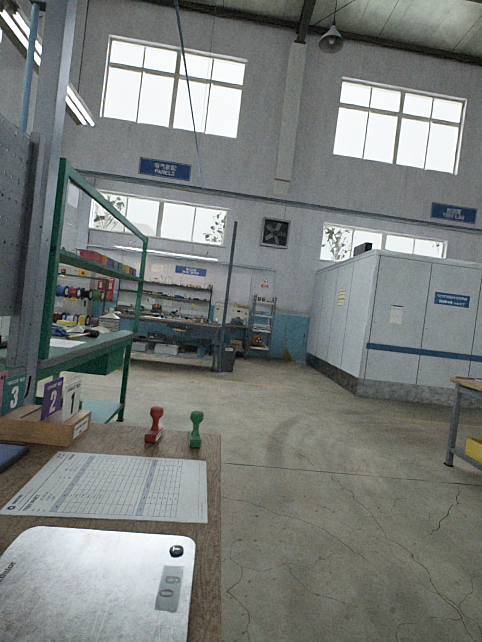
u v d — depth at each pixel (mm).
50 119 1386
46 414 745
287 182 8769
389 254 5667
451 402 5821
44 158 1388
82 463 656
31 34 1396
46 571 377
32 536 427
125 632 320
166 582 381
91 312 8729
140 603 352
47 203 1412
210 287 8700
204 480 648
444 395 5808
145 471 655
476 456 2870
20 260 1306
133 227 2713
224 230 9033
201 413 808
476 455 2872
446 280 5754
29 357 1418
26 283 1326
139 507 540
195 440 786
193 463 712
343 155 9223
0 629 308
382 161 9308
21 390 787
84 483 588
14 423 714
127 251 8739
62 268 8342
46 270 1469
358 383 5690
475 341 5824
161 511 537
